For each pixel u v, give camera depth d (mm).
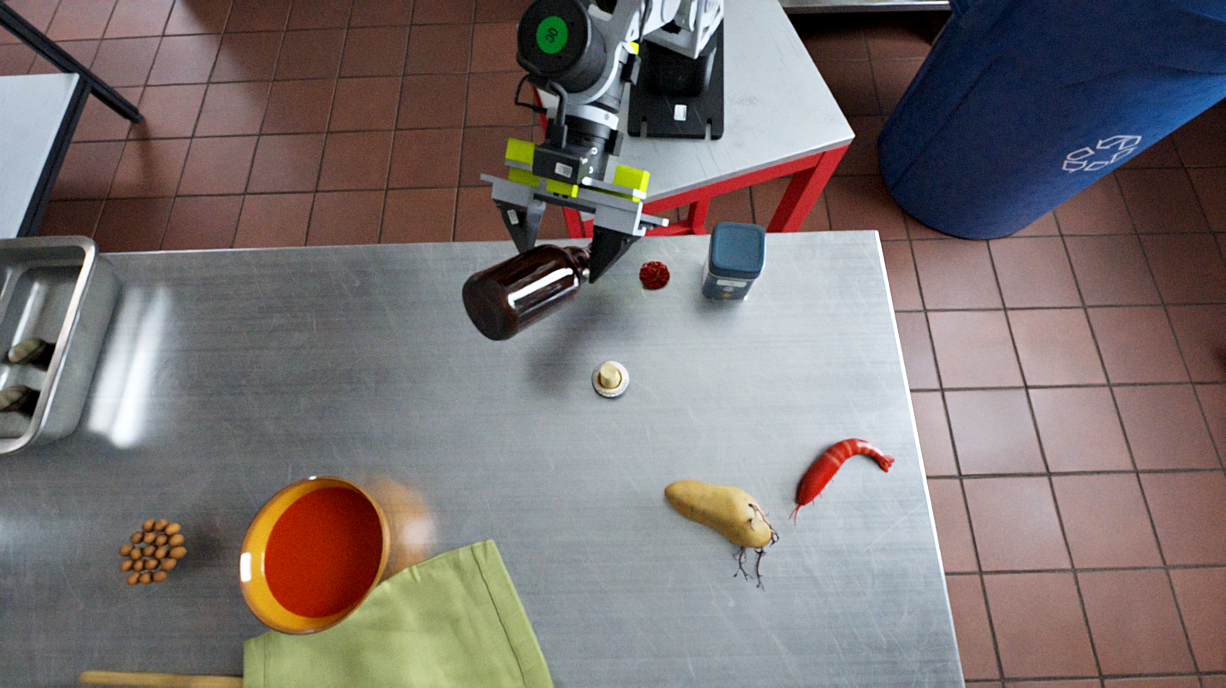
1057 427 1439
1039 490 1388
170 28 1978
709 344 617
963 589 1317
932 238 1632
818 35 1898
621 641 521
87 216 1721
